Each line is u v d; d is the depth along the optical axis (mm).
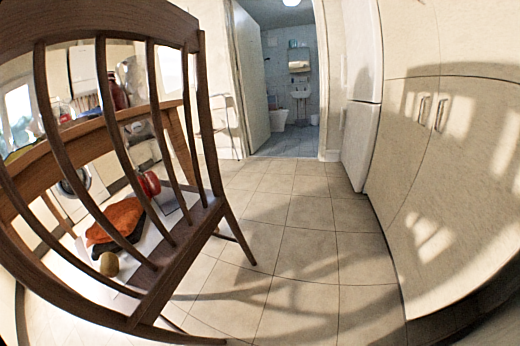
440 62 159
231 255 639
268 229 772
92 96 1067
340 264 522
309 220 791
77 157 170
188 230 270
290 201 965
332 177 1162
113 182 1276
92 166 981
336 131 1274
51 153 104
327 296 412
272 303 422
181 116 1846
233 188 1185
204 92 239
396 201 456
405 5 166
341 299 386
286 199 989
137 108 291
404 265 313
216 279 524
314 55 2497
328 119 1242
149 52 112
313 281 481
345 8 602
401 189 430
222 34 1046
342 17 725
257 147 1972
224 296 454
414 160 357
